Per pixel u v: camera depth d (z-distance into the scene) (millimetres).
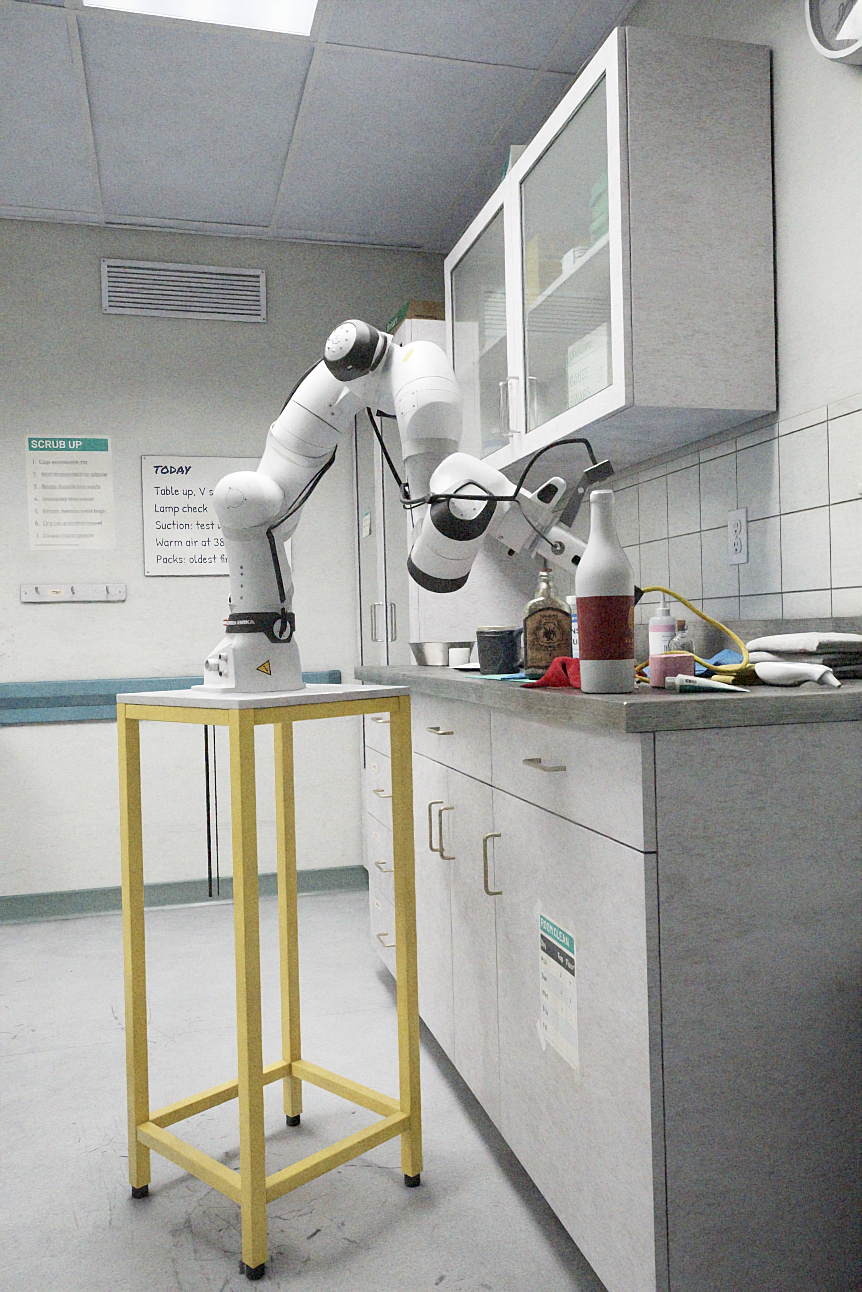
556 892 1540
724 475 2171
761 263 1973
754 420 2070
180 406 3848
